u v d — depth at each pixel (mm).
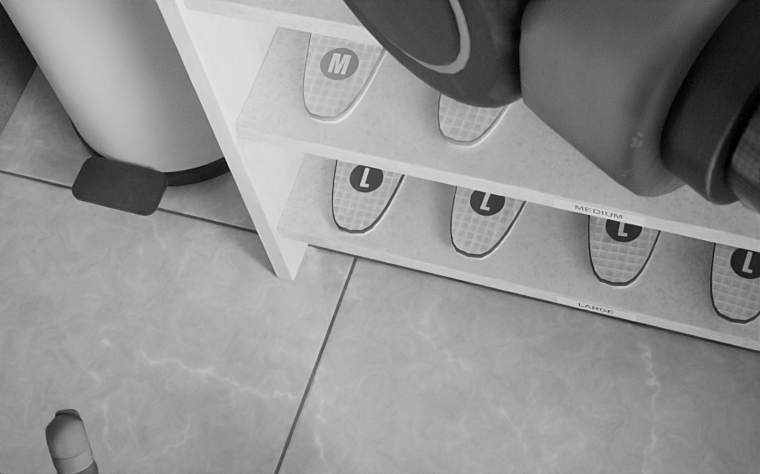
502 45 332
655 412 1198
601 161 330
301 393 1253
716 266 1139
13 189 1407
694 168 317
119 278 1338
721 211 983
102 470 1242
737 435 1179
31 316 1331
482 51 342
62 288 1341
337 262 1314
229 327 1296
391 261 1208
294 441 1231
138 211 1322
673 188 355
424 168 1036
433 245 1195
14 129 1444
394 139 1051
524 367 1236
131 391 1277
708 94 302
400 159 1042
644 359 1224
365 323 1278
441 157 1037
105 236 1364
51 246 1367
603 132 318
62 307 1331
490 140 1039
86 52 1183
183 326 1303
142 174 1341
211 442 1241
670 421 1193
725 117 301
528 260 1175
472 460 1200
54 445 582
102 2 1121
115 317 1317
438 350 1255
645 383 1213
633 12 300
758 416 1184
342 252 1319
